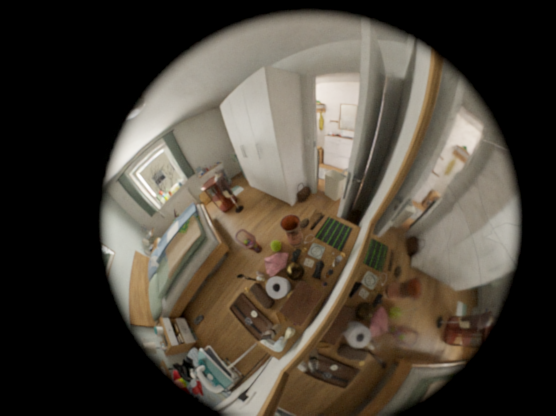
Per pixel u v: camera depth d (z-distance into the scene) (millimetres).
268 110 720
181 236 893
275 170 1440
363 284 161
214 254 1047
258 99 630
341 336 97
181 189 1587
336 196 1937
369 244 271
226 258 1368
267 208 1993
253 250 1342
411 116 167
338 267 571
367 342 53
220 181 1344
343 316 144
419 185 101
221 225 1781
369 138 612
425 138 85
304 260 605
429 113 57
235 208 2059
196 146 1461
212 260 1034
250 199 2205
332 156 2695
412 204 112
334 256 612
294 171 1591
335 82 1189
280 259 581
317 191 2243
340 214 946
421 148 101
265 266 573
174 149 925
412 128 165
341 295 224
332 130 2298
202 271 905
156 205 985
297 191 1934
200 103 630
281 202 2076
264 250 1471
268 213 1912
